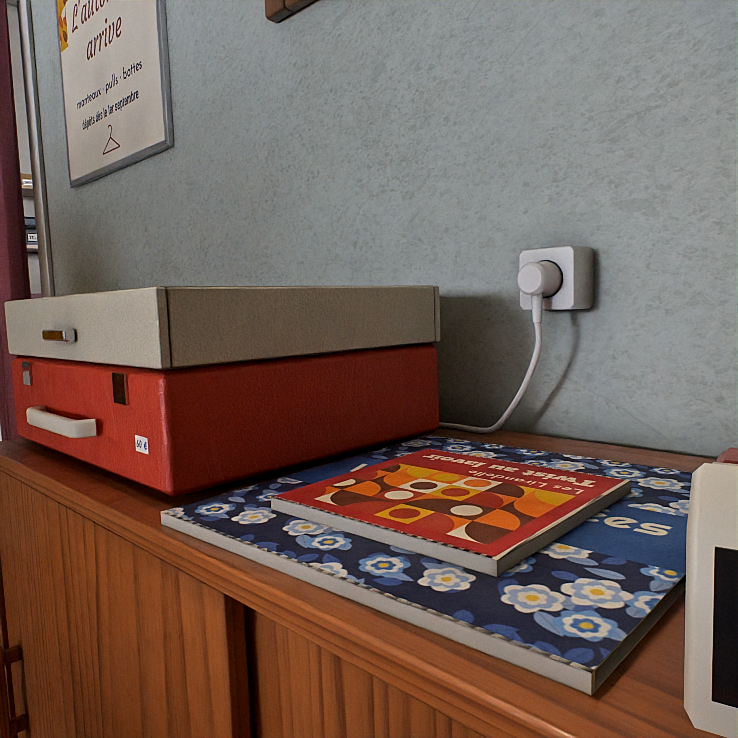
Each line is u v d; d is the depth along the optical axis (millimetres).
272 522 420
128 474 532
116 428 541
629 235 635
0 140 1716
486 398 777
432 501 424
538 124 694
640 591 304
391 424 653
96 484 562
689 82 583
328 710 358
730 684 212
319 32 927
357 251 914
